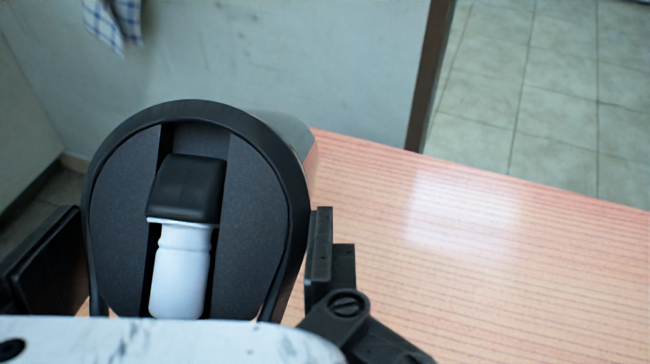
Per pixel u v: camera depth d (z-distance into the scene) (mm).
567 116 1852
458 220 549
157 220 134
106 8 845
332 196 570
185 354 83
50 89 1342
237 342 86
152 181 143
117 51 963
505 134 1779
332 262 139
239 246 145
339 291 120
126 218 144
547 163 1686
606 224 548
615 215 557
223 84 1071
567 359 445
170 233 140
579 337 459
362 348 110
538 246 527
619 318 472
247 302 146
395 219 549
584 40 2205
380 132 1005
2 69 1262
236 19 924
